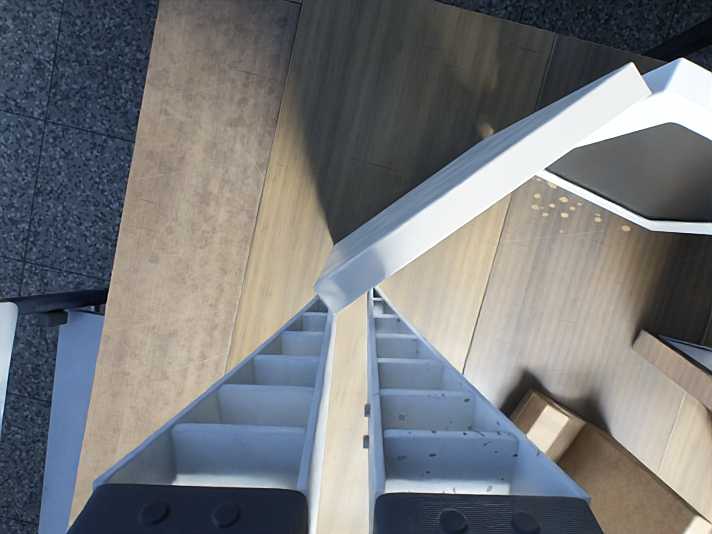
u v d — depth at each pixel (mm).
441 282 331
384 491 83
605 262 331
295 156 320
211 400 112
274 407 116
